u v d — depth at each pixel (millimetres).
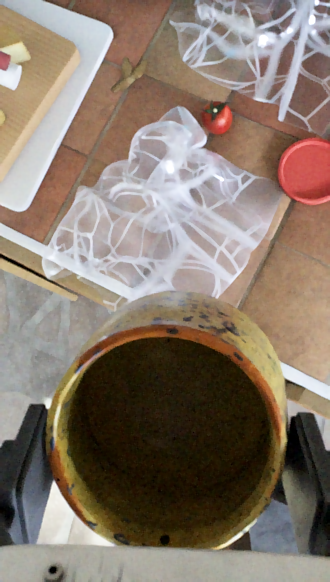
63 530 1392
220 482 212
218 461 226
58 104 537
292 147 505
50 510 1401
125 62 542
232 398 232
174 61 539
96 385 228
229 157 519
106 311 1456
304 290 493
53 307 1476
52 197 535
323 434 1347
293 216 504
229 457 224
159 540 169
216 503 192
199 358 234
